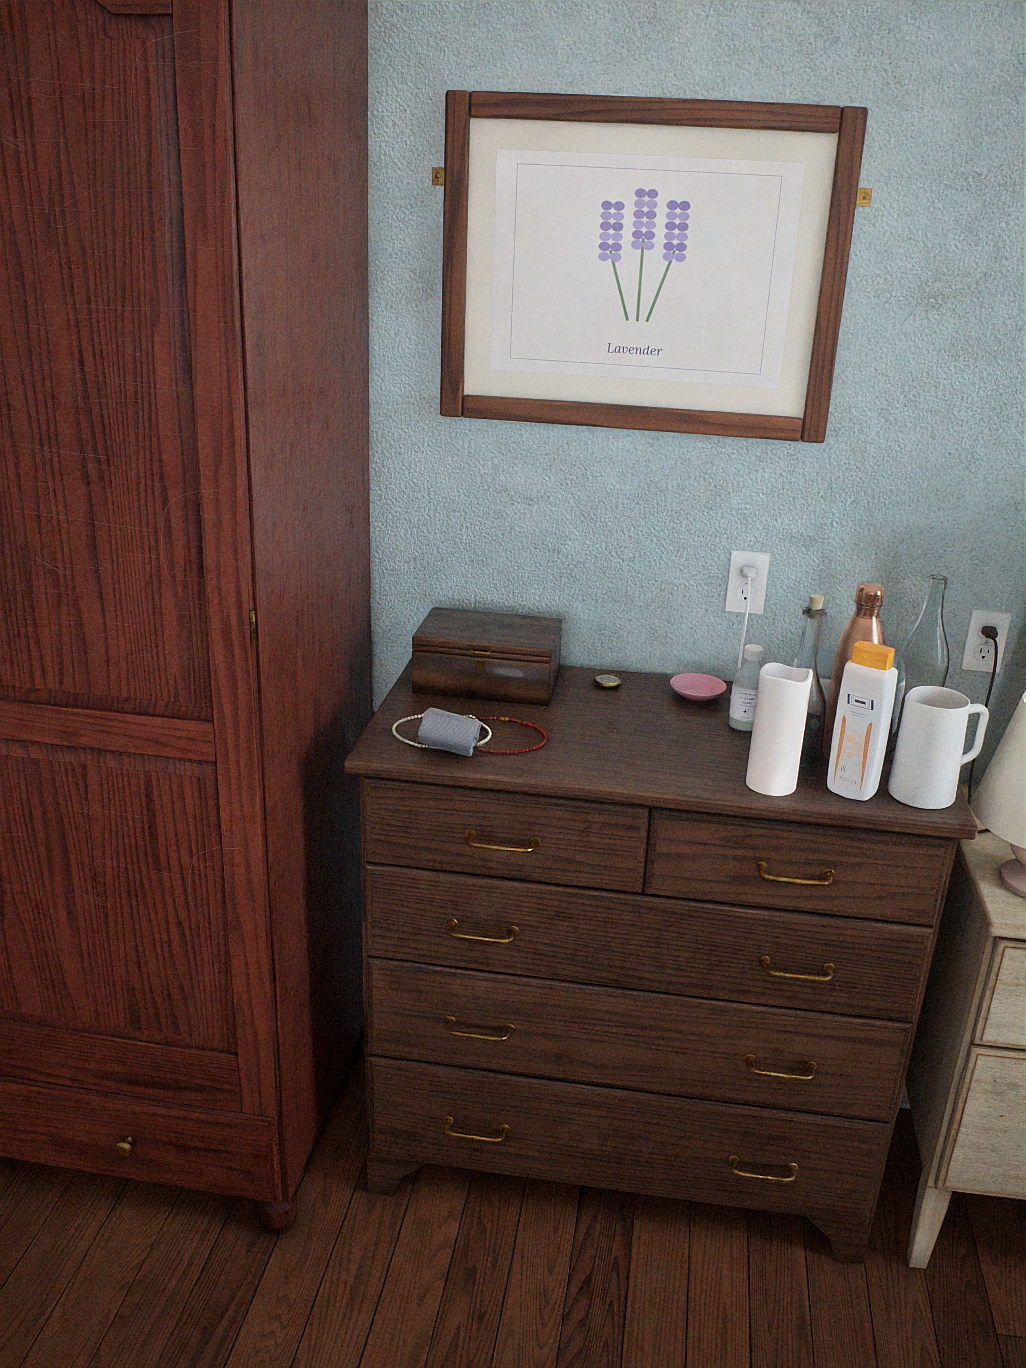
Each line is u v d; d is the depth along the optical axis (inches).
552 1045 77.74
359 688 86.40
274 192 59.77
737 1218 85.69
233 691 64.79
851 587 82.47
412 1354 74.42
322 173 66.82
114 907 71.84
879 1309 78.77
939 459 78.26
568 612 86.28
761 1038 75.09
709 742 75.55
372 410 82.68
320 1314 76.84
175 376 58.56
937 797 67.96
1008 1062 73.10
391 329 80.33
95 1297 77.08
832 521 80.91
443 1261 81.19
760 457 79.98
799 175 72.47
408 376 81.40
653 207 74.44
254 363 59.52
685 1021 75.44
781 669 68.99
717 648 85.65
